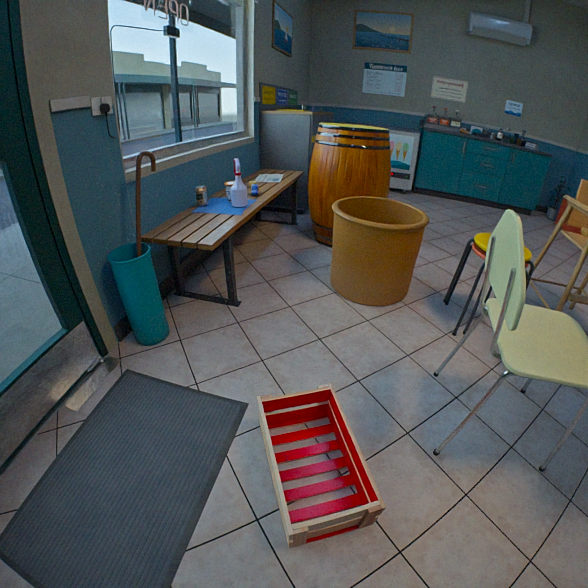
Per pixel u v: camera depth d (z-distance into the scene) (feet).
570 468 2.790
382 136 6.198
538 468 2.867
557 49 8.944
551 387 3.921
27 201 2.612
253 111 7.873
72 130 2.933
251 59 7.054
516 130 11.533
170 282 5.710
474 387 4.007
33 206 2.702
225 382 4.020
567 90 9.753
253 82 7.418
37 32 2.015
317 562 2.236
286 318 5.246
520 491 2.667
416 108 12.340
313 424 3.535
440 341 4.846
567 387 3.894
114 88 3.525
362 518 2.363
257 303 5.582
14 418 2.682
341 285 5.733
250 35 6.680
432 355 4.568
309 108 13.493
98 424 3.239
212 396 3.794
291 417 3.464
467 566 2.101
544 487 2.655
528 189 11.392
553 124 10.797
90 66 2.844
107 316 4.205
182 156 5.318
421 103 12.156
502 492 2.691
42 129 2.539
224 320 5.134
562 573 1.837
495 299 3.265
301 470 2.994
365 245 4.986
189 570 2.086
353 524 2.467
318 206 7.170
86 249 3.613
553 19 8.275
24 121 2.297
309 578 2.113
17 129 2.253
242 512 2.610
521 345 2.594
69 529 2.150
